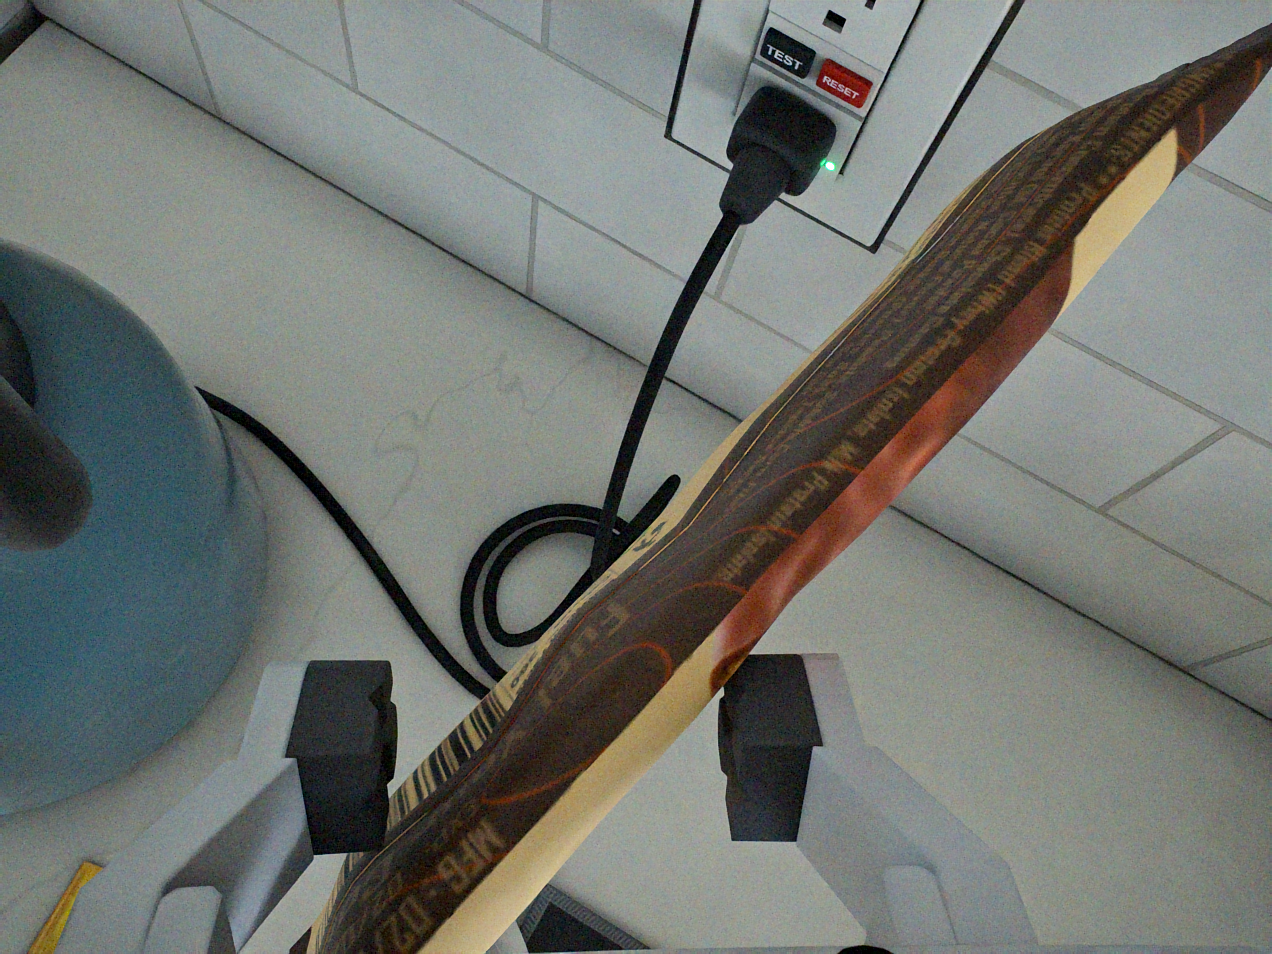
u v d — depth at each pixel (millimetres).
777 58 307
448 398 485
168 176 504
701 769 446
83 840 414
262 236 500
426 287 501
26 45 517
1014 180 162
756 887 434
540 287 490
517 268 487
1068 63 272
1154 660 482
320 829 143
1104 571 447
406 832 159
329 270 498
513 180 432
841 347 168
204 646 393
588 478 480
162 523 340
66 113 509
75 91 513
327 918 167
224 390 475
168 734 411
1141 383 348
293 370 481
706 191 378
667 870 432
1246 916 452
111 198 498
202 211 501
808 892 435
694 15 322
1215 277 302
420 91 416
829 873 145
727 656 143
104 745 381
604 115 373
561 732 141
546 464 480
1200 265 301
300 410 476
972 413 150
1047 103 283
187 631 375
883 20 284
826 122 315
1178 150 153
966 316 149
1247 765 471
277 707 141
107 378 327
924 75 293
